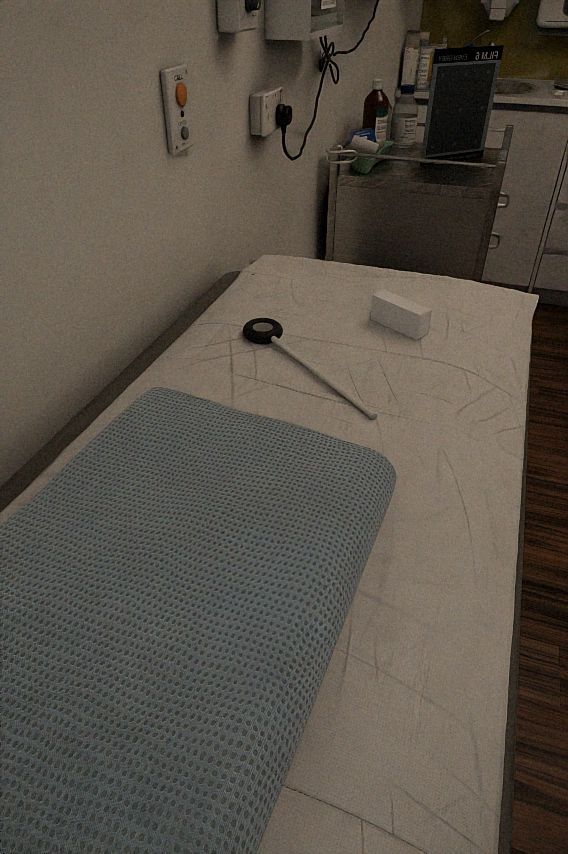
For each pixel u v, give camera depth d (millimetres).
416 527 601
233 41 1090
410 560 566
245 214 1305
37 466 715
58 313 782
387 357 859
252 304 990
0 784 341
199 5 956
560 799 1204
